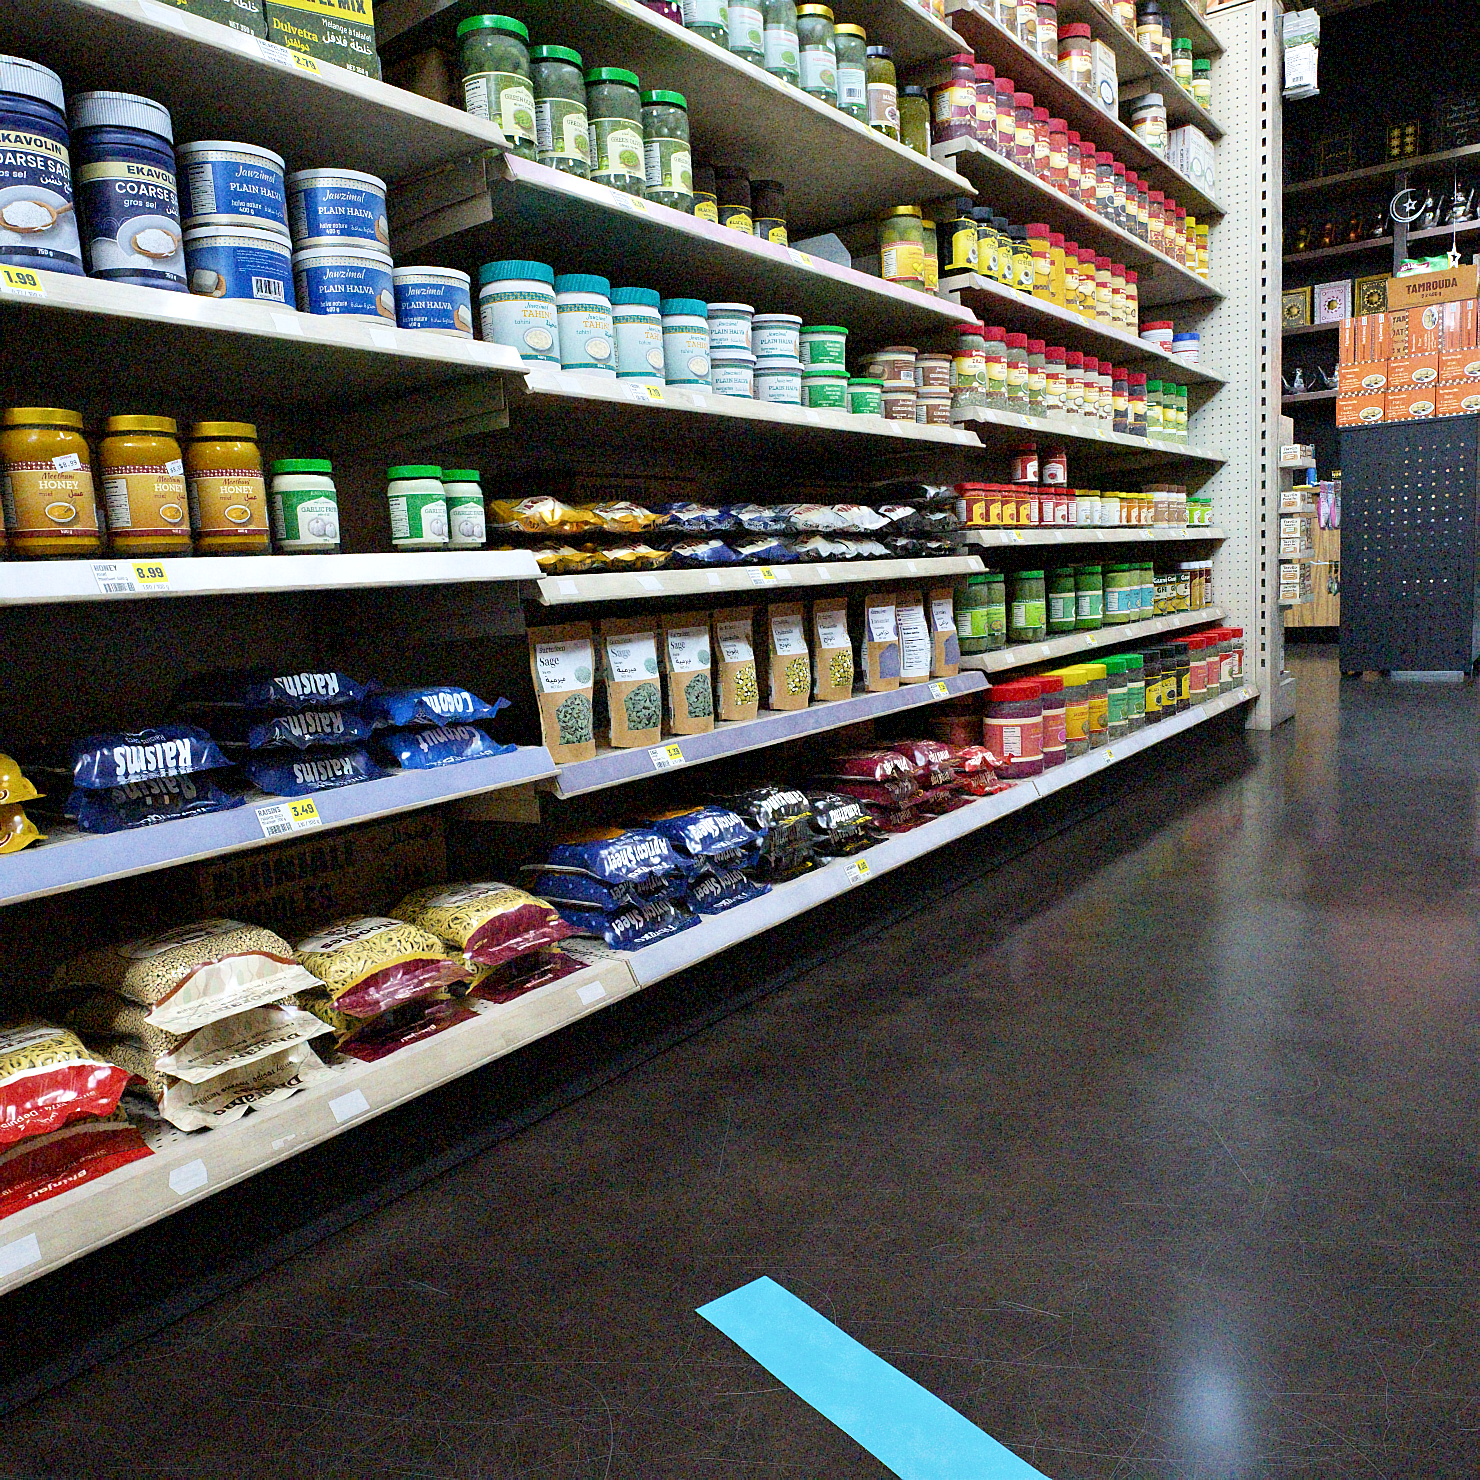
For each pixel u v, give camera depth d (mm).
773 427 1911
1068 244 2791
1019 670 2766
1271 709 3852
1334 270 7084
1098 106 2816
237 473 1111
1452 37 6609
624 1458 816
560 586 1426
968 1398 855
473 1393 890
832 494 2338
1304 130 7084
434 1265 1062
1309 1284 965
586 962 1406
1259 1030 1475
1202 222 3746
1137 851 2389
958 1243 1050
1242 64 3628
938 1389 866
